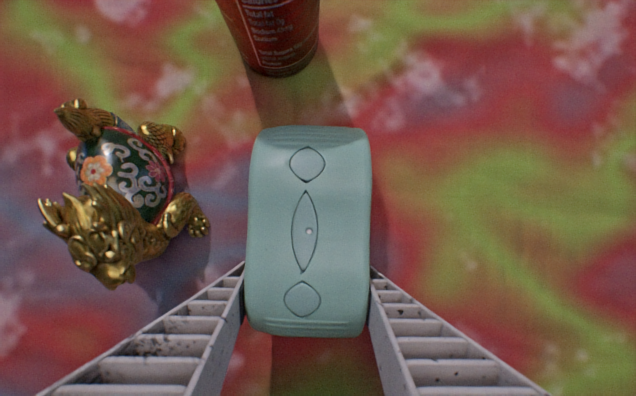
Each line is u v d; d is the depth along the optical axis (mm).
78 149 155
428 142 198
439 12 203
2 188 192
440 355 102
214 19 200
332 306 127
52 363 187
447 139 199
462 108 200
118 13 199
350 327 133
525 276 195
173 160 180
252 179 130
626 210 199
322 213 129
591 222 198
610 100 202
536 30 204
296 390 189
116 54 198
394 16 202
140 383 89
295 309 128
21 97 195
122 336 189
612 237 197
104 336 188
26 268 190
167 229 161
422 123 199
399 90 200
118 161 152
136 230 142
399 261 194
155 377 89
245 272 129
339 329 134
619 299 195
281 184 128
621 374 193
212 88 198
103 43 198
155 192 160
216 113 197
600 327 194
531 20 204
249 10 132
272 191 128
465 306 193
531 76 202
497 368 91
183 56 198
